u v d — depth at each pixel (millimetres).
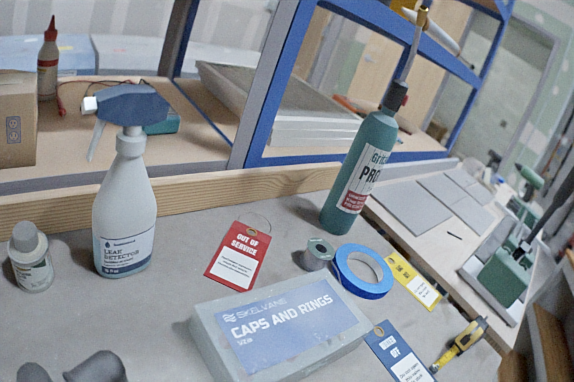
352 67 3724
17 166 387
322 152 819
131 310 378
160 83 844
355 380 403
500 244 856
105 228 352
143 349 341
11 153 370
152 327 371
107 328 342
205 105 813
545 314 1212
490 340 574
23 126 365
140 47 1866
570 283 1028
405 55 1553
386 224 772
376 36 3150
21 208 352
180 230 532
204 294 446
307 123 769
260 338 355
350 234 698
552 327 1134
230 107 841
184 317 402
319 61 3670
